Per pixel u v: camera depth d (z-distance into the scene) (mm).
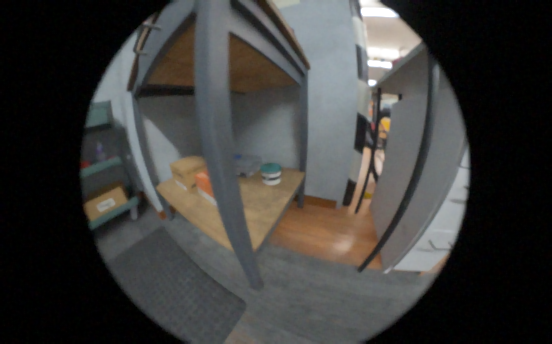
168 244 478
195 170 520
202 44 101
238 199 203
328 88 549
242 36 162
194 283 331
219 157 156
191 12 78
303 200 804
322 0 332
